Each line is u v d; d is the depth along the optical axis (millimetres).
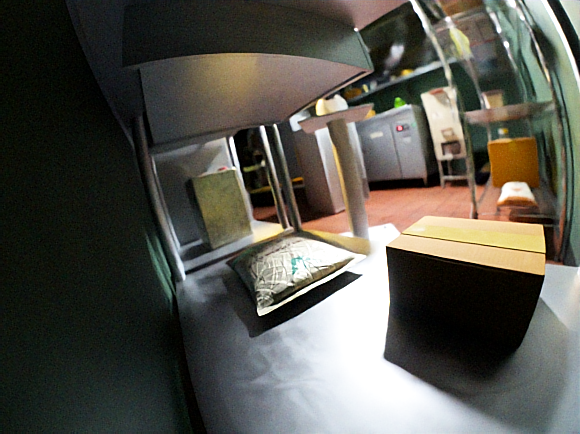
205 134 672
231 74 340
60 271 101
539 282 105
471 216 645
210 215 949
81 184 184
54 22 67
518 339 122
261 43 279
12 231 54
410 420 125
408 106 1713
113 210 304
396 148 2036
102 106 315
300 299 422
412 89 2186
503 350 134
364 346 255
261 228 1150
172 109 399
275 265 457
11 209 56
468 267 189
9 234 51
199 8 219
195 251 1024
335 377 218
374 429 131
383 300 339
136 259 364
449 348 188
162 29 199
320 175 1921
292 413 179
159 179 1174
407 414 133
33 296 60
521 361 102
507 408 69
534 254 131
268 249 558
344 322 318
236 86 400
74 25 115
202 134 667
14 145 58
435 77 1852
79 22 127
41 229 88
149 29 189
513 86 1059
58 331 71
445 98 1385
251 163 7066
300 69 389
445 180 2020
